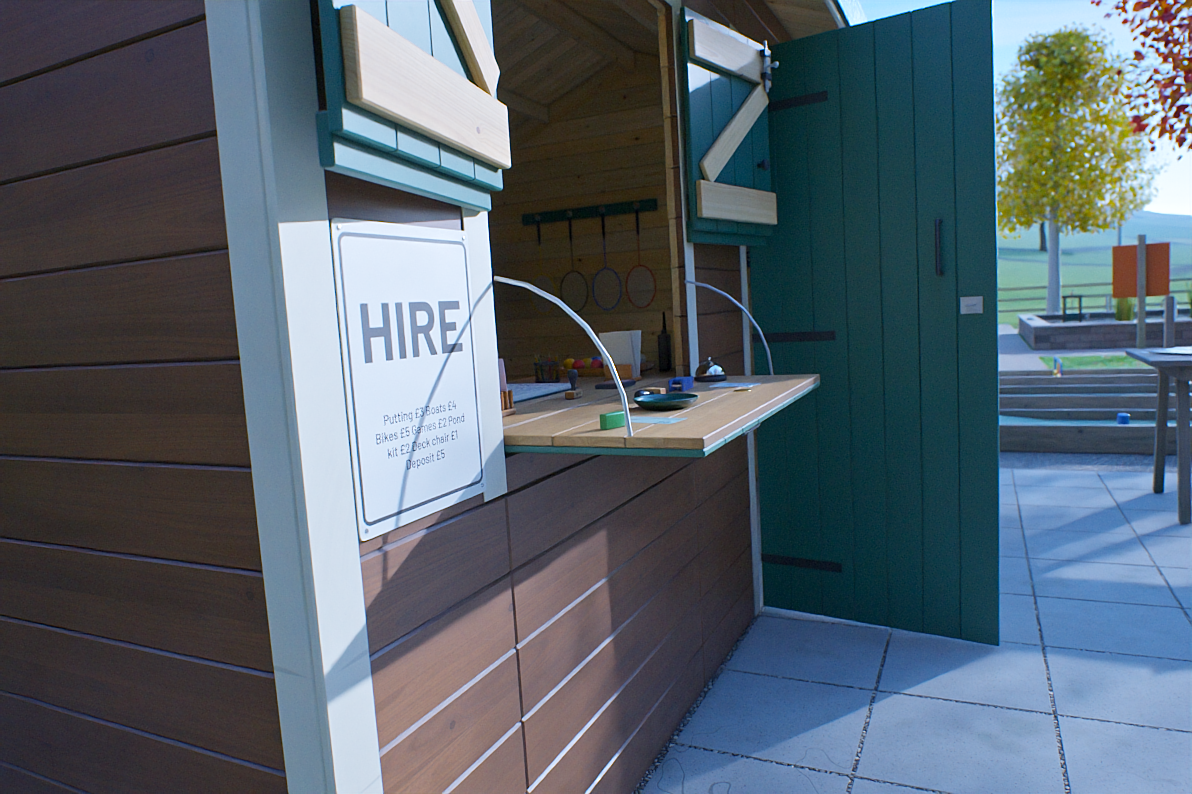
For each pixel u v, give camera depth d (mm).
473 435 1283
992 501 2442
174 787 1161
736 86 2382
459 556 1261
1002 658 2431
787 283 2743
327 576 984
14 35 1116
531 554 1462
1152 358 3643
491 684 1338
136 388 1087
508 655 1390
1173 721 2015
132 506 1122
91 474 1155
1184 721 2011
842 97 2559
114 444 1123
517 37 4531
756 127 2489
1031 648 2484
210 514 1051
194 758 1131
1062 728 2022
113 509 1142
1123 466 4816
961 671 2366
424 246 1174
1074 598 2853
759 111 2462
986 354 2403
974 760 1913
